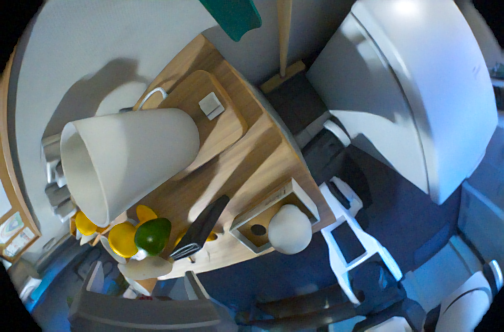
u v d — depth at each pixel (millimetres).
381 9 149
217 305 91
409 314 149
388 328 158
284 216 205
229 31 164
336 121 953
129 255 252
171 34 171
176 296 1561
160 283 1800
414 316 135
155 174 148
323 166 933
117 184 97
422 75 179
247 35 307
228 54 350
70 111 124
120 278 1296
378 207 1170
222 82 235
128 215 378
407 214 1150
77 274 830
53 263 450
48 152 100
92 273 69
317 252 1406
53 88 70
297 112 1031
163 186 317
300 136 1081
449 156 214
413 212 1133
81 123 77
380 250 349
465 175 212
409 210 1133
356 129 689
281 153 261
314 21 383
